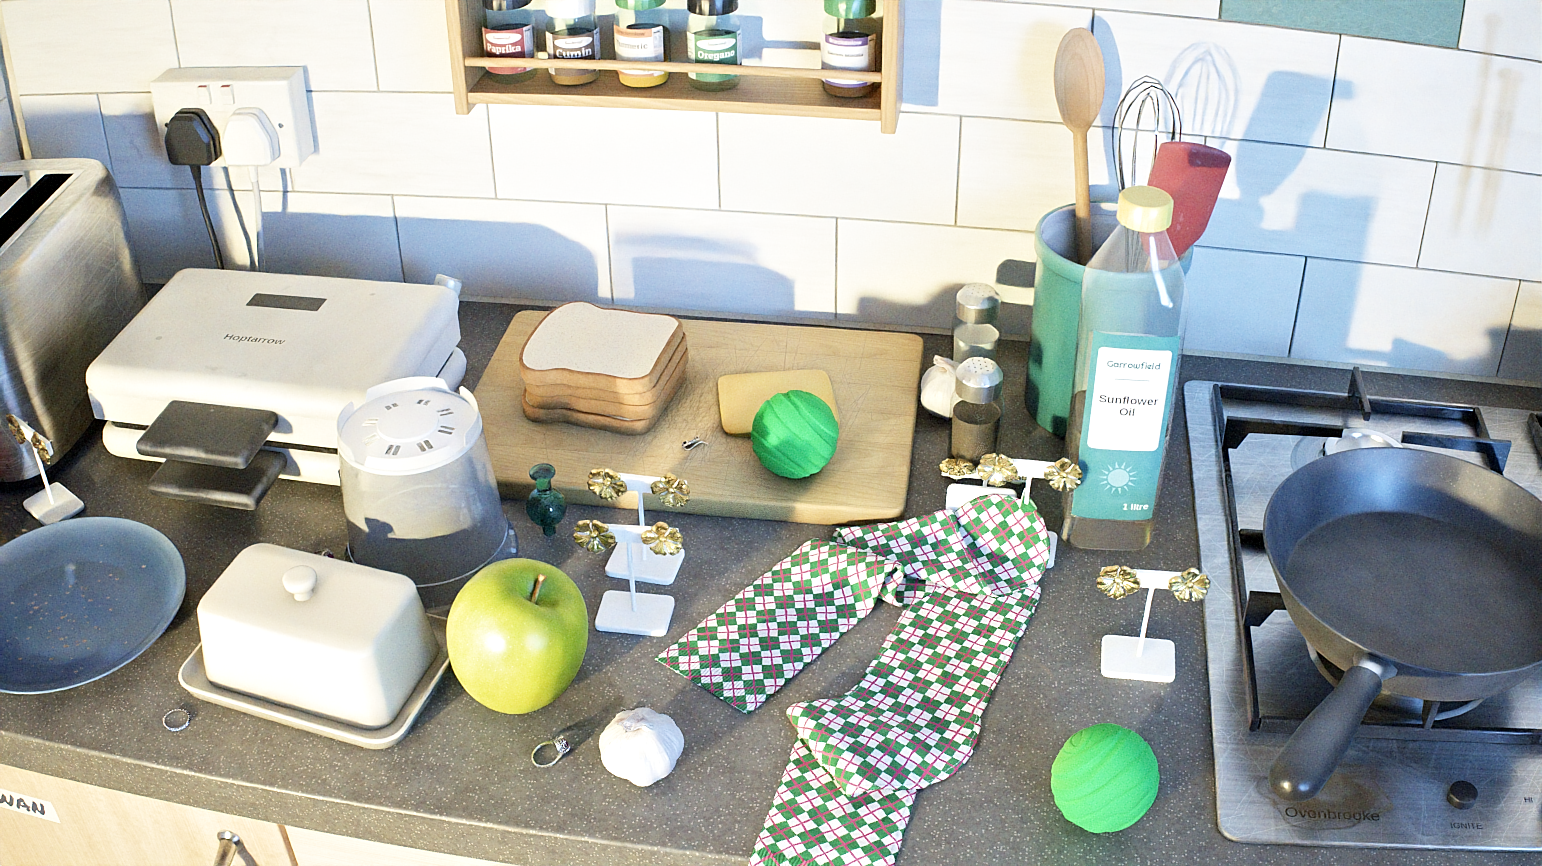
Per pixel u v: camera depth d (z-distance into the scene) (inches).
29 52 52.79
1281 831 35.08
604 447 47.36
